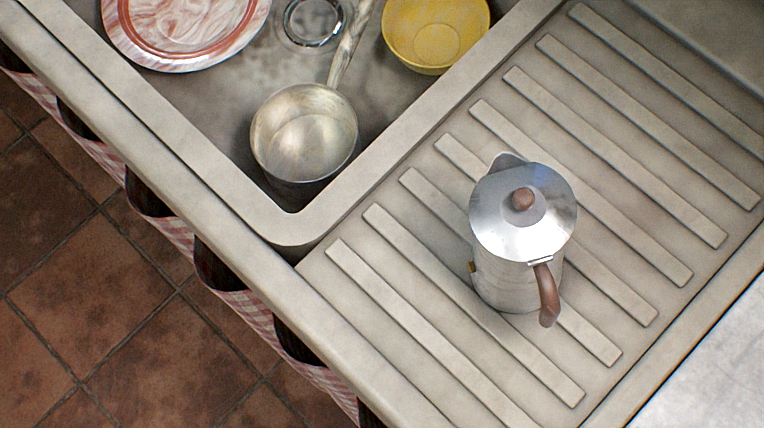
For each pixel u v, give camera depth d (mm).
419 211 1050
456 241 1035
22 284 2002
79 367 1927
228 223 1050
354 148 1183
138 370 1916
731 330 965
